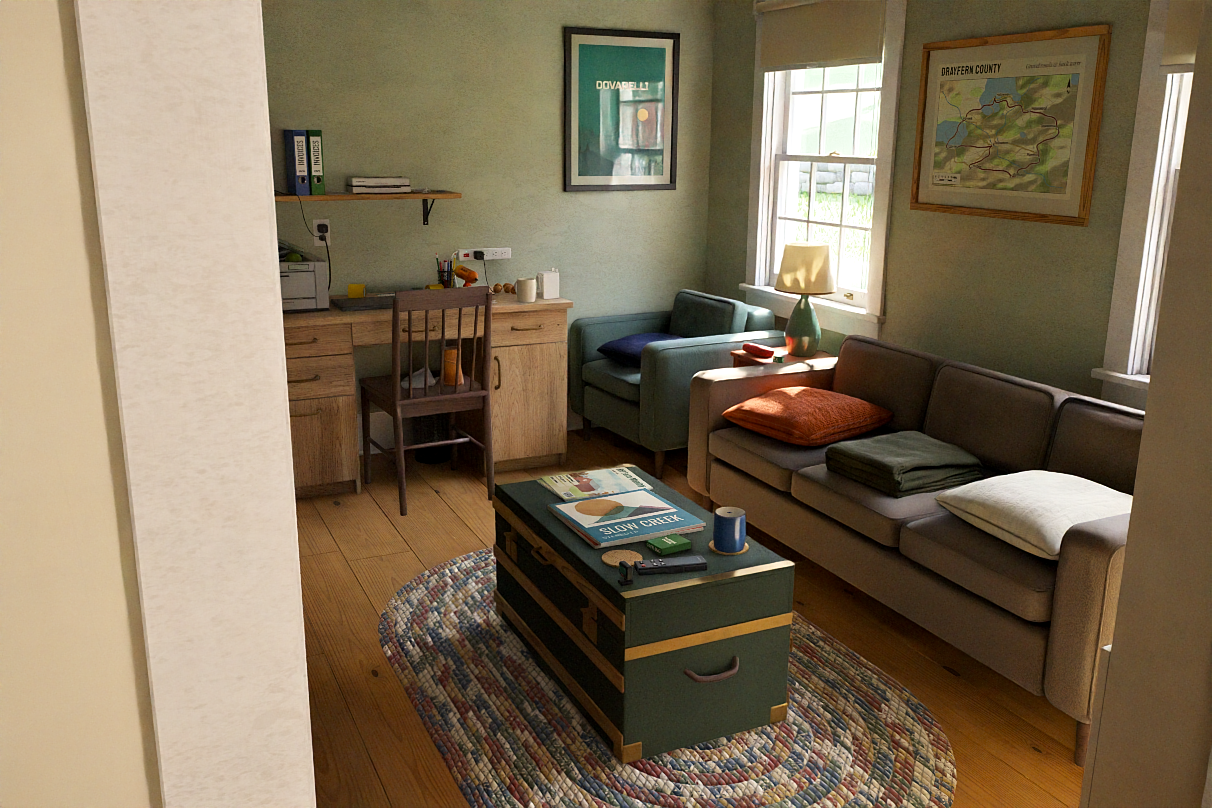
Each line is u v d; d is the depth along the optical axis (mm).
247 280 600
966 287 3775
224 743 658
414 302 3882
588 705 2587
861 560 3085
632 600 2351
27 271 568
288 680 666
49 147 559
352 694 2773
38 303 574
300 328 4025
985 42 3552
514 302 4436
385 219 4646
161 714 636
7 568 598
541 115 4845
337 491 4299
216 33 564
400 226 4682
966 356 3808
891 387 3651
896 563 2944
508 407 4477
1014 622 2573
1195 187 1527
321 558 3652
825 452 3246
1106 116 3184
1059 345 3427
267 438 625
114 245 566
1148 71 3022
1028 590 2481
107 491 611
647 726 2452
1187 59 2893
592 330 4888
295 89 4362
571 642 2668
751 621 2513
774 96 4766
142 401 591
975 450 3284
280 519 640
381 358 4783
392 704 2726
